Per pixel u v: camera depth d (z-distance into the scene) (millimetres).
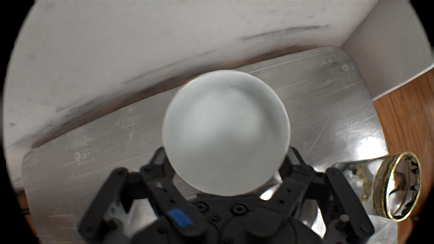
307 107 286
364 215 68
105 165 270
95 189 262
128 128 283
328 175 103
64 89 212
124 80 267
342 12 253
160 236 68
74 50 161
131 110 289
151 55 238
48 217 244
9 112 167
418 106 1050
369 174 151
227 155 168
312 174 106
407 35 193
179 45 241
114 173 106
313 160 269
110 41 180
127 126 284
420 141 986
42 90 184
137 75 270
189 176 135
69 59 169
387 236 229
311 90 292
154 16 175
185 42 239
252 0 196
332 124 280
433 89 1088
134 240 64
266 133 157
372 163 158
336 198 86
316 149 273
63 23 121
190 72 323
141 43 207
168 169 131
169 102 291
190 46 251
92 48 175
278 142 138
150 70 271
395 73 257
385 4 210
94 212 73
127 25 170
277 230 66
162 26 194
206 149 167
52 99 215
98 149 276
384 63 279
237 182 141
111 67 224
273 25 258
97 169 269
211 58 301
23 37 98
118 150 276
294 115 284
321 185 105
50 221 242
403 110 1044
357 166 184
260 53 335
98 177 266
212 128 169
